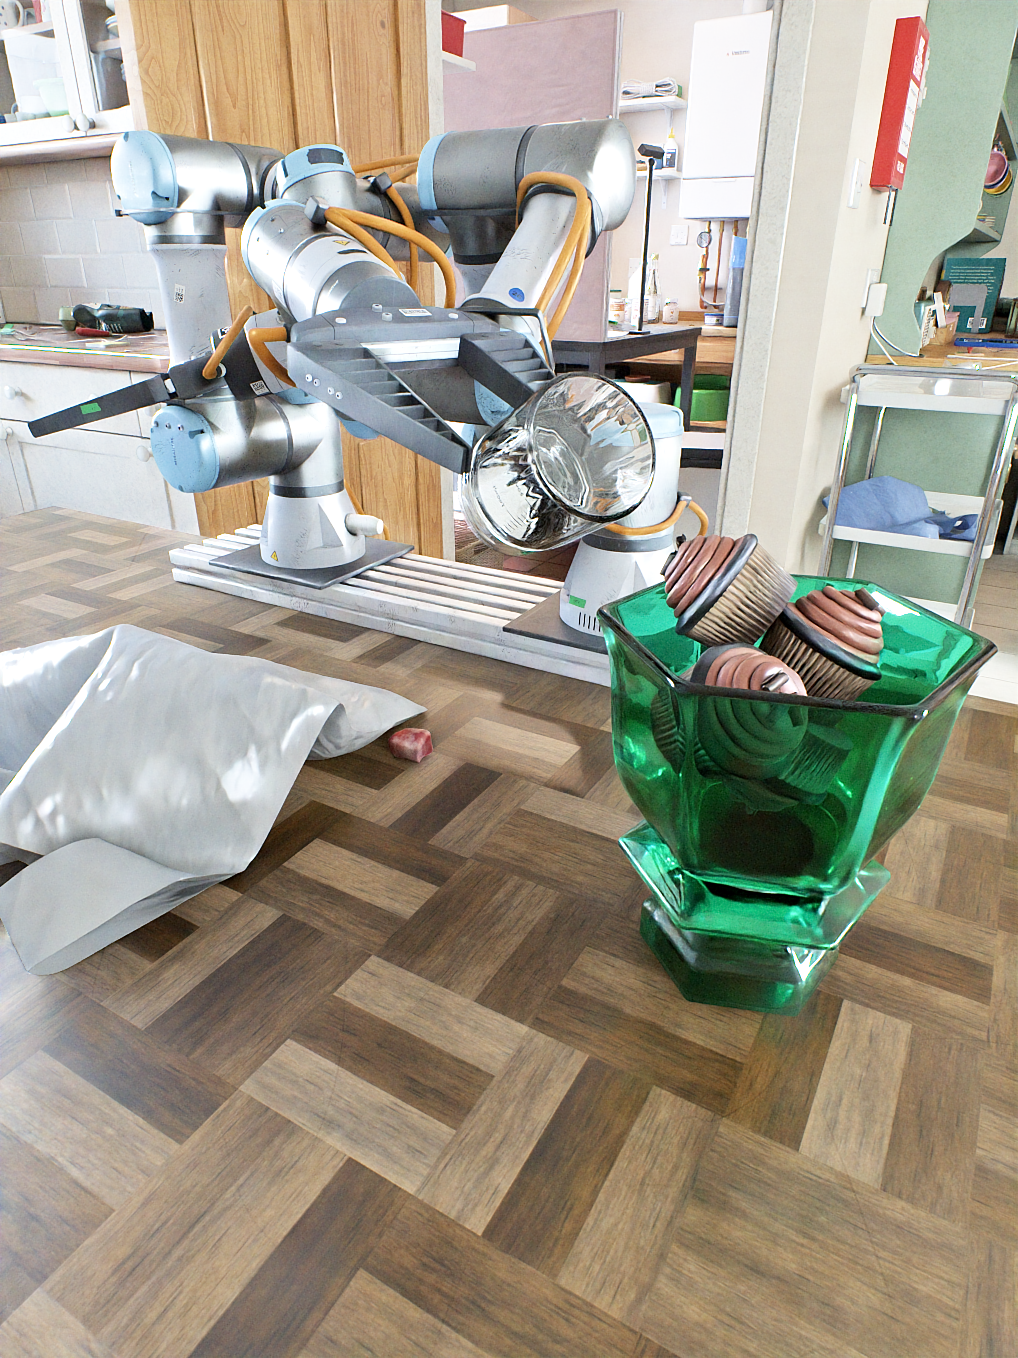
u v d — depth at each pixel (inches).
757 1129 15.87
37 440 92.65
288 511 39.18
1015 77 117.05
